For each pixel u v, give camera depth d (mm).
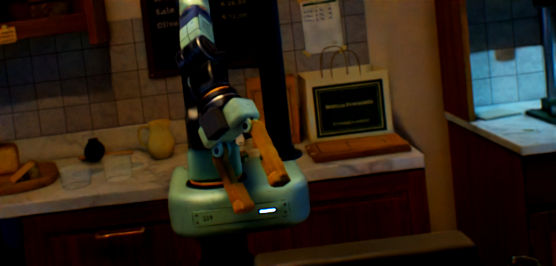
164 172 2094
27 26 2254
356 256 398
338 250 408
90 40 2254
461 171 2411
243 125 915
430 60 2490
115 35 2494
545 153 1889
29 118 2525
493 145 2090
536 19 2460
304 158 2045
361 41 2481
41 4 2304
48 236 1959
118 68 2504
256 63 2480
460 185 2439
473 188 2309
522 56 2472
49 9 2300
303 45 2485
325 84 2187
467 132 2304
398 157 1918
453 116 2400
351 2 2470
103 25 2409
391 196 1932
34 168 2108
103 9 2448
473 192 2313
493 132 2068
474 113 2242
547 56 2191
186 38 1026
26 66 2509
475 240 2348
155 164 2221
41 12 2304
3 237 2363
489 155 2132
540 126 2067
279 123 1308
